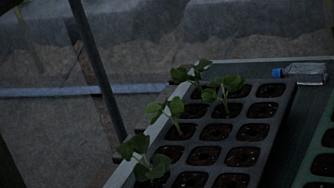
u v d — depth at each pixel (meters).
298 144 0.897
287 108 0.894
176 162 0.836
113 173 0.973
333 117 0.835
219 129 0.890
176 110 0.871
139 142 0.820
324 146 0.779
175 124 0.905
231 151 0.830
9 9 1.285
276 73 1.084
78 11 1.446
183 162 0.831
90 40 1.486
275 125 0.852
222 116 0.922
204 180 0.786
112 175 0.968
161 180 0.810
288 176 0.834
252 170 0.771
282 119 0.864
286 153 0.885
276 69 1.089
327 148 0.768
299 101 1.008
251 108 0.920
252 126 0.872
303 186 0.717
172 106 0.888
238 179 0.767
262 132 0.850
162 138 0.906
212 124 0.910
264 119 0.874
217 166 0.800
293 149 0.889
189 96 1.007
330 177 0.714
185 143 0.875
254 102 0.930
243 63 1.200
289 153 0.883
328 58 1.128
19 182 1.015
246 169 0.776
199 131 0.894
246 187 0.748
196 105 0.975
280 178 0.835
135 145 0.813
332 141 0.784
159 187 0.799
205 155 0.845
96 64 1.517
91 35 1.486
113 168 1.033
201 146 0.862
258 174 0.759
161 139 0.904
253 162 0.790
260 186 0.753
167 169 0.786
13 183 1.001
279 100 0.912
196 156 0.842
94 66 1.521
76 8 1.441
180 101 0.886
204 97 0.900
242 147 0.831
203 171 0.802
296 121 0.955
